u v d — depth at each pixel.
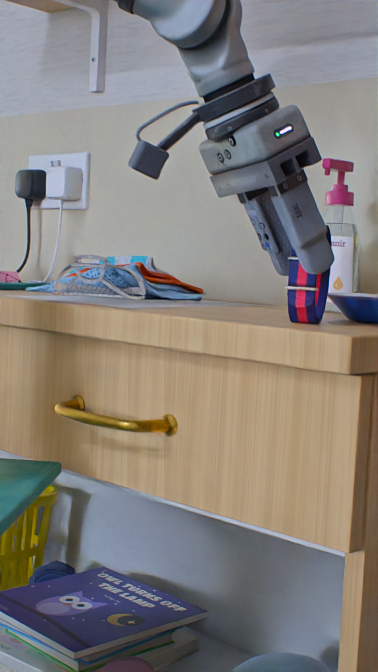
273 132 0.727
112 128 1.395
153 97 1.335
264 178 0.740
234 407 0.806
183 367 0.846
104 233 1.412
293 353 0.737
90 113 1.428
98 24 1.387
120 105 1.382
